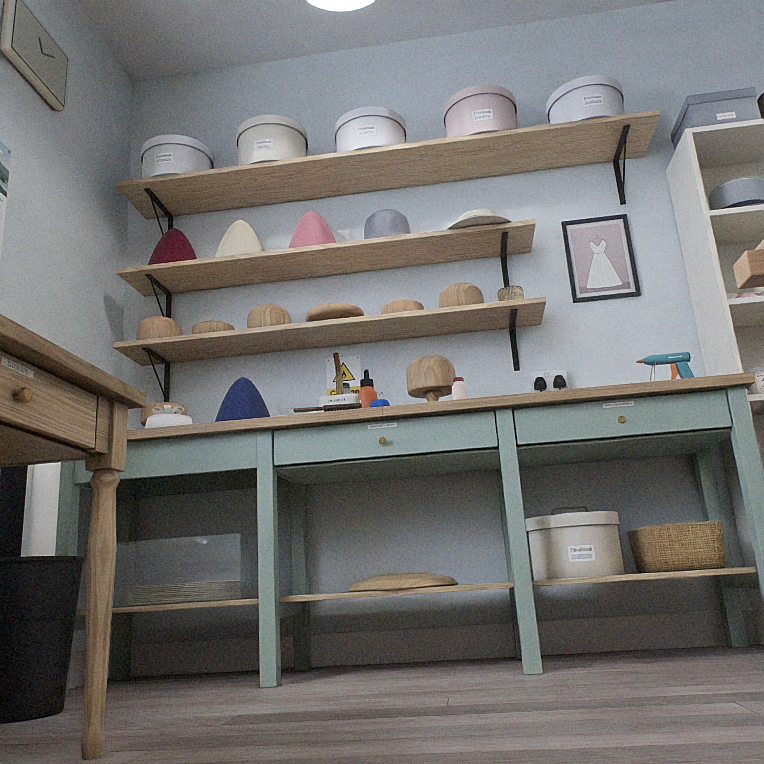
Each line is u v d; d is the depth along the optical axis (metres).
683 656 2.309
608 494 2.734
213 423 2.437
